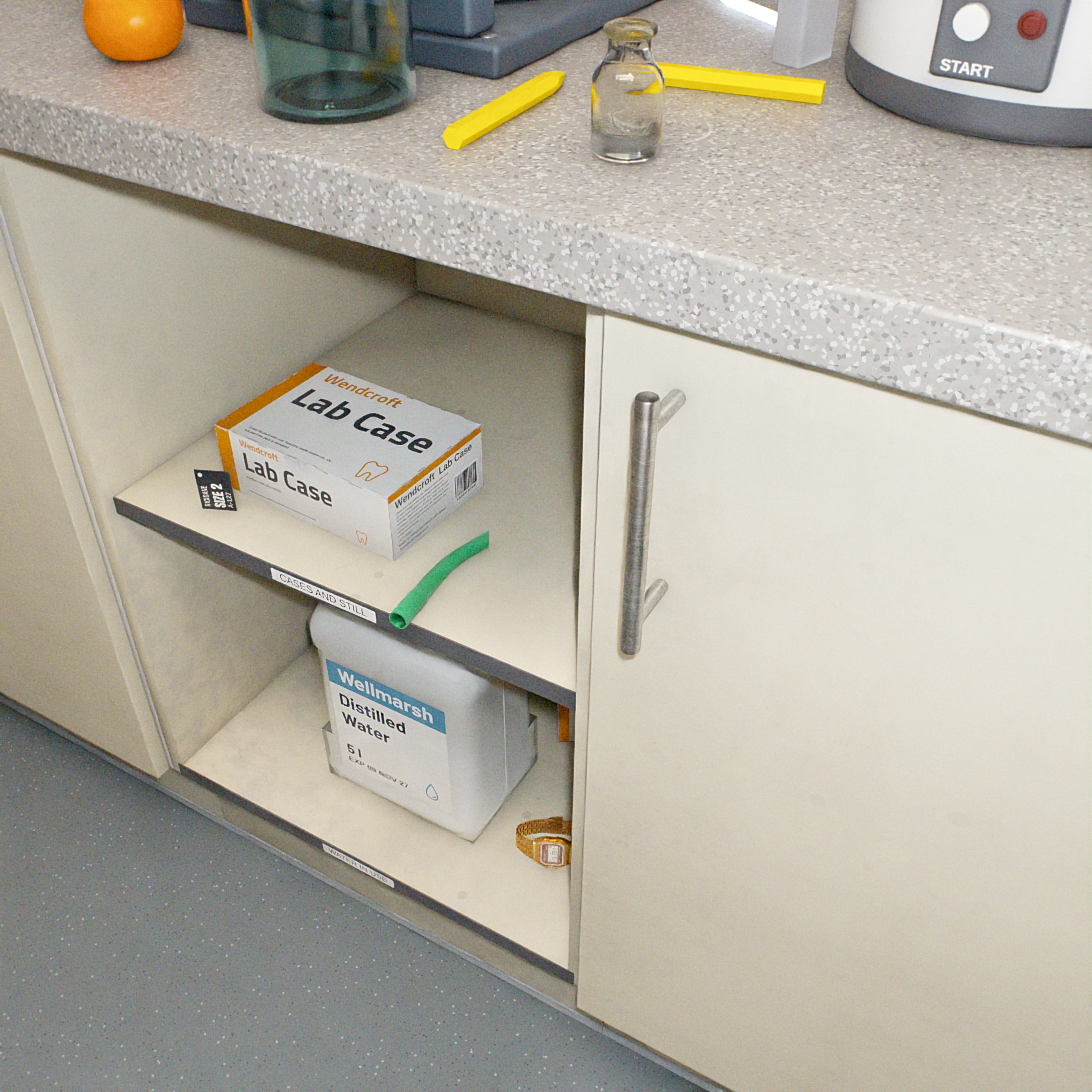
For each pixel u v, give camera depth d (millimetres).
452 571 923
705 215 521
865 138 600
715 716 710
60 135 660
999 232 509
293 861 1309
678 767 757
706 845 788
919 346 463
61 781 1406
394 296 1271
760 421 572
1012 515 529
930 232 508
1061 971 679
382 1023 1166
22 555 1084
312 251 1124
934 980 744
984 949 703
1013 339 442
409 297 1290
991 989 720
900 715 632
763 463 585
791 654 649
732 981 867
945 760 633
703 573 649
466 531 963
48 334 889
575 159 574
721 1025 910
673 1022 946
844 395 539
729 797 747
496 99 611
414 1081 1120
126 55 688
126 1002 1181
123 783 1405
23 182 820
